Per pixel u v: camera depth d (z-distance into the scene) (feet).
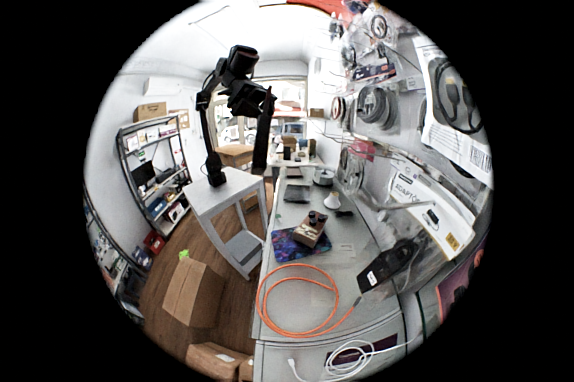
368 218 1.483
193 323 0.793
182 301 1.116
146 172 2.979
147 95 1.635
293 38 2.911
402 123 0.733
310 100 6.525
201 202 1.647
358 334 0.292
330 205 1.645
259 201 2.644
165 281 1.936
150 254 2.537
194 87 4.988
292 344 0.318
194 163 7.522
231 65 0.470
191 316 0.901
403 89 0.491
